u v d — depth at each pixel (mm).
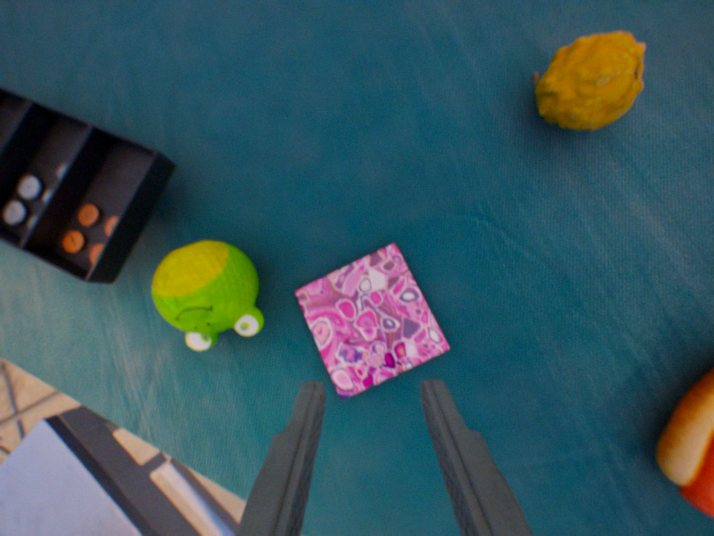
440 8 282
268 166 274
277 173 272
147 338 260
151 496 331
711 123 241
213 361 251
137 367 256
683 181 236
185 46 305
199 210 274
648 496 206
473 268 241
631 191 239
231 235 267
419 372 233
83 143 232
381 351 230
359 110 274
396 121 269
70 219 245
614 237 234
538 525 209
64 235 244
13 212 247
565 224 240
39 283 279
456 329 235
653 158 241
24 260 284
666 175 238
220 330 211
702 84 247
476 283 239
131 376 256
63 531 299
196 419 244
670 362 217
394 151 264
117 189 246
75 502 302
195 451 240
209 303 188
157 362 255
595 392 219
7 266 285
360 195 261
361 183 263
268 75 290
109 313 267
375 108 273
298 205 265
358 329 235
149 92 301
